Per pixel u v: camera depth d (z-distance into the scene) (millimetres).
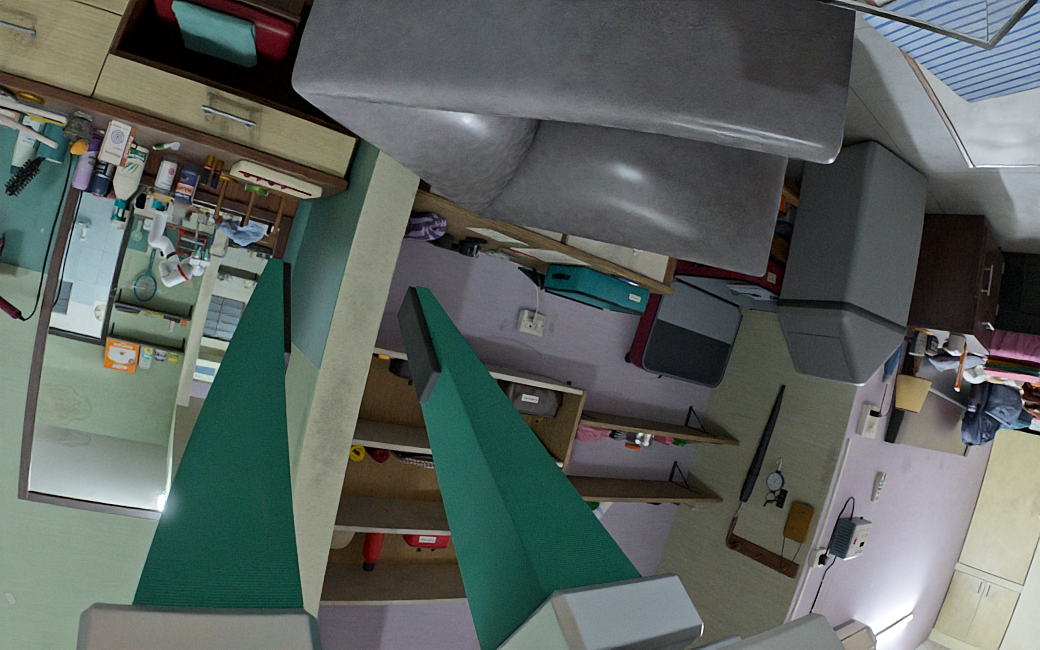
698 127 524
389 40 629
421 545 1793
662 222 1110
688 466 2881
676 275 2359
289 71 1548
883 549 2857
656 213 1103
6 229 1178
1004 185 1614
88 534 1384
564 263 1752
